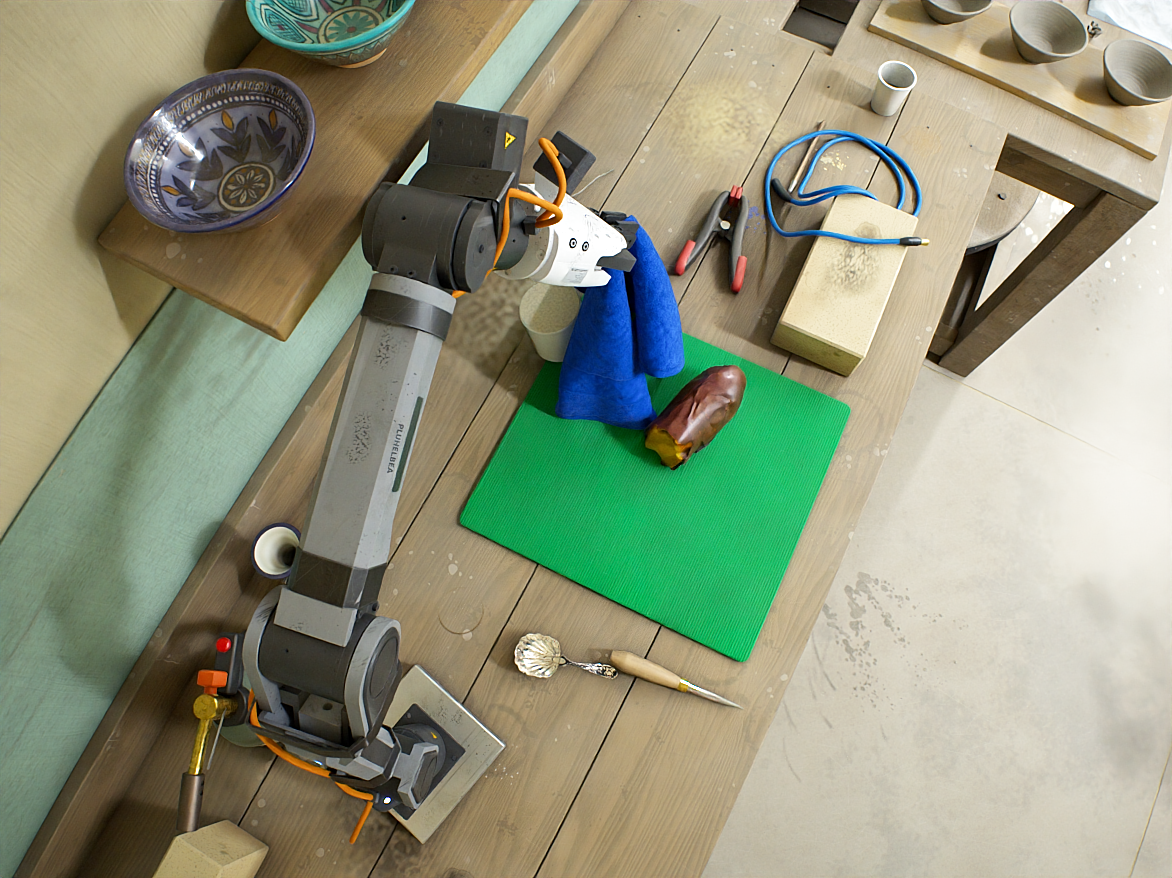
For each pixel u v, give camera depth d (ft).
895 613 5.520
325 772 1.930
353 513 1.464
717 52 3.694
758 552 2.899
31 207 1.470
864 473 2.999
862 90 3.598
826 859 5.015
